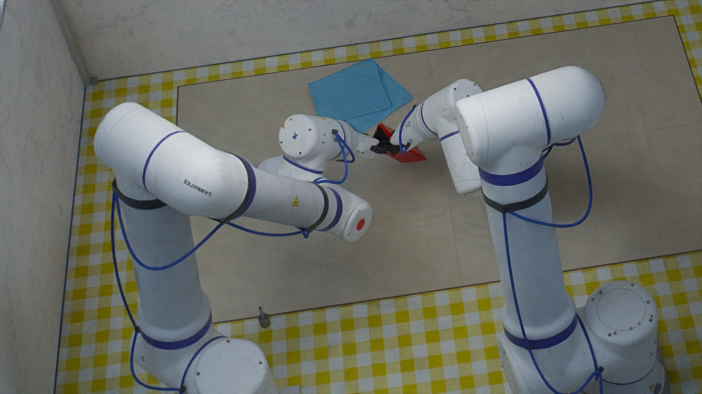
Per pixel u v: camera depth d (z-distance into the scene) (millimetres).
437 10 3861
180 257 2747
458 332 3209
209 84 3839
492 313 3239
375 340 3211
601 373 2875
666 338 3154
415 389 3110
